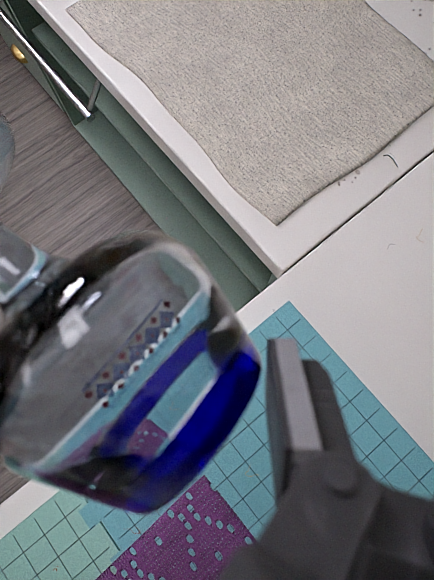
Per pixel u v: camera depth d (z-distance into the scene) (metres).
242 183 0.541
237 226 0.545
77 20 0.618
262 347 0.471
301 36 0.604
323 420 0.084
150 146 1.023
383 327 0.493
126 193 1.545
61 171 1.575
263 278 0.928
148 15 0.619
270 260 0.524
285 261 0.517
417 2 0.621
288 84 0.582
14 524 0.445
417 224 0.527
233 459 0.440
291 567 0.055
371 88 0.578
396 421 0.447
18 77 1.692
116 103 1.058
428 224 0.527
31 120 1.637
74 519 0.428
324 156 0.550
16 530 0.426
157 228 1.505
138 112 0.581
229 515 0.423
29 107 1.653
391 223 0.528
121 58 0.598
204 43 0.604
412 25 0.610
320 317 0.498
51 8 0.631
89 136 1.488
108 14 0.620
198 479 0.436
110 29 0.612
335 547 0.057
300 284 0.509
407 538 0.063
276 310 0.501
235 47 0.601
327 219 0.531
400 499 0.069
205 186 0.549
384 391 0.474
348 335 0.491
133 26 0.614
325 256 0.518
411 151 0.555
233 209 0.537
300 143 0.557
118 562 0.414
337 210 0.534
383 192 0.557
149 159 1.013
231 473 0.436
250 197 0.536
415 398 0.471
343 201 0.537
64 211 1.530
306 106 0.572
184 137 0.567
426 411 0.467
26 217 1.527
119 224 1.512
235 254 0.944
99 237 1.500
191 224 1.390
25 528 0.426
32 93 1.671
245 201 0.540
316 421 0.084
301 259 0.536
